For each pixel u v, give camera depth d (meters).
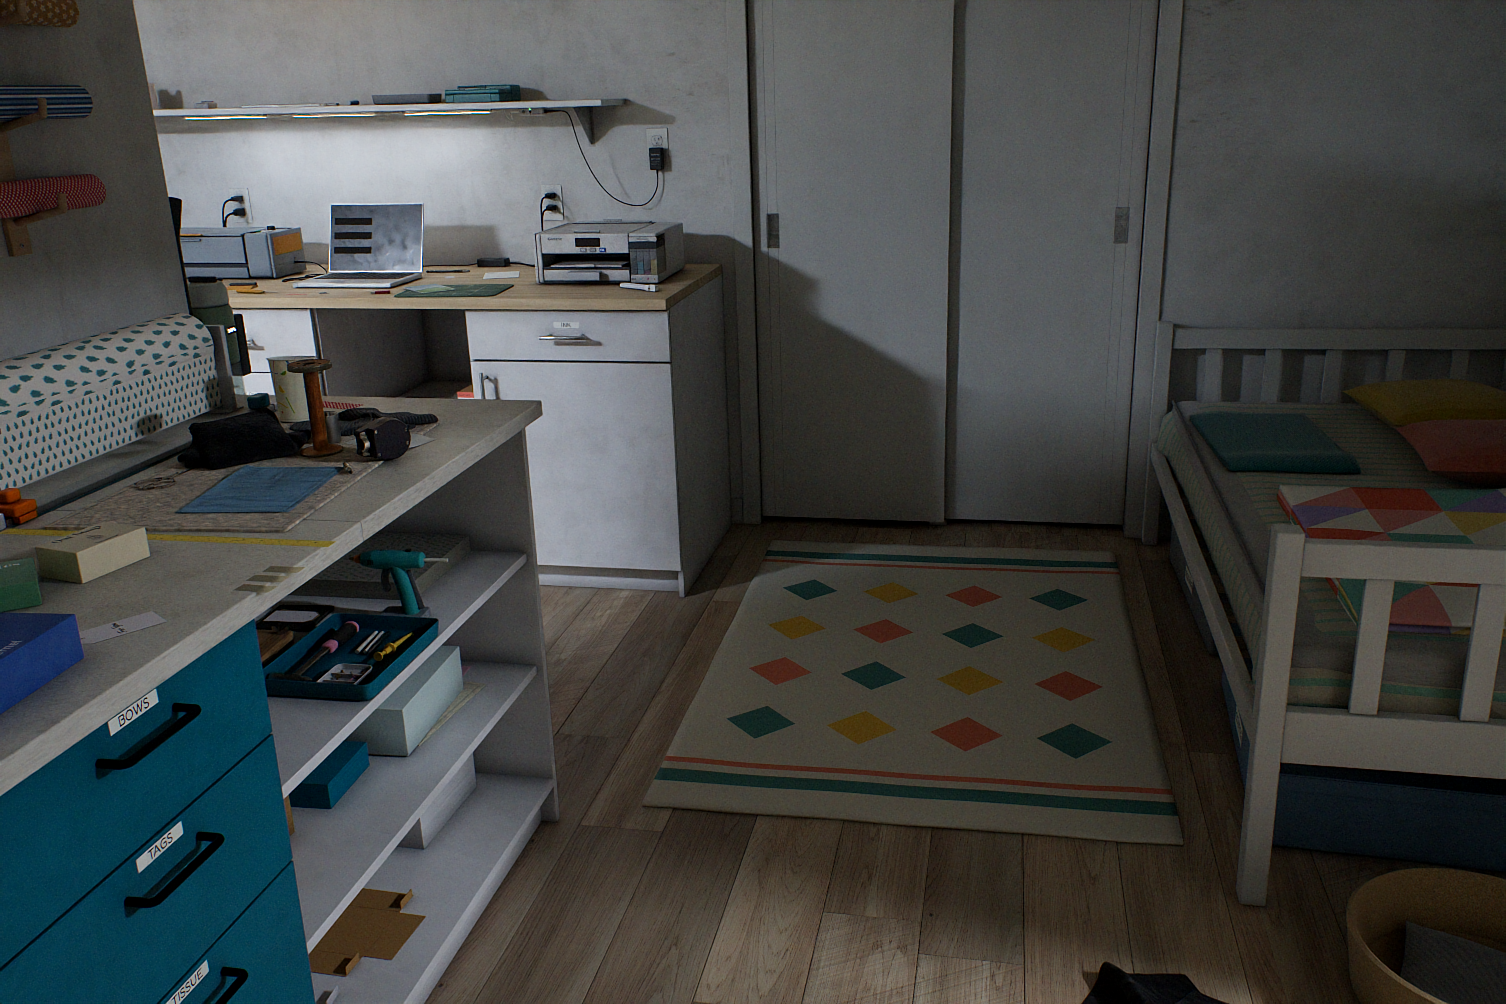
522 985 2.183
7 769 1.141
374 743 2.211
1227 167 3.788
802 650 3.417
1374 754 2.205
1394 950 2.191
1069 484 4.236
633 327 3.557
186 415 2.257
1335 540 2.123
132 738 1.324
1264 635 2.179
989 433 4.234
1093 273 4.011
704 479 4.012
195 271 4.136
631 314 3.546
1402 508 2.784
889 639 3.468
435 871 2.331
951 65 3.866
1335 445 3.322
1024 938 2.261
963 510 4.335
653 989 2.162
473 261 4.336
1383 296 3.816
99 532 1.603
